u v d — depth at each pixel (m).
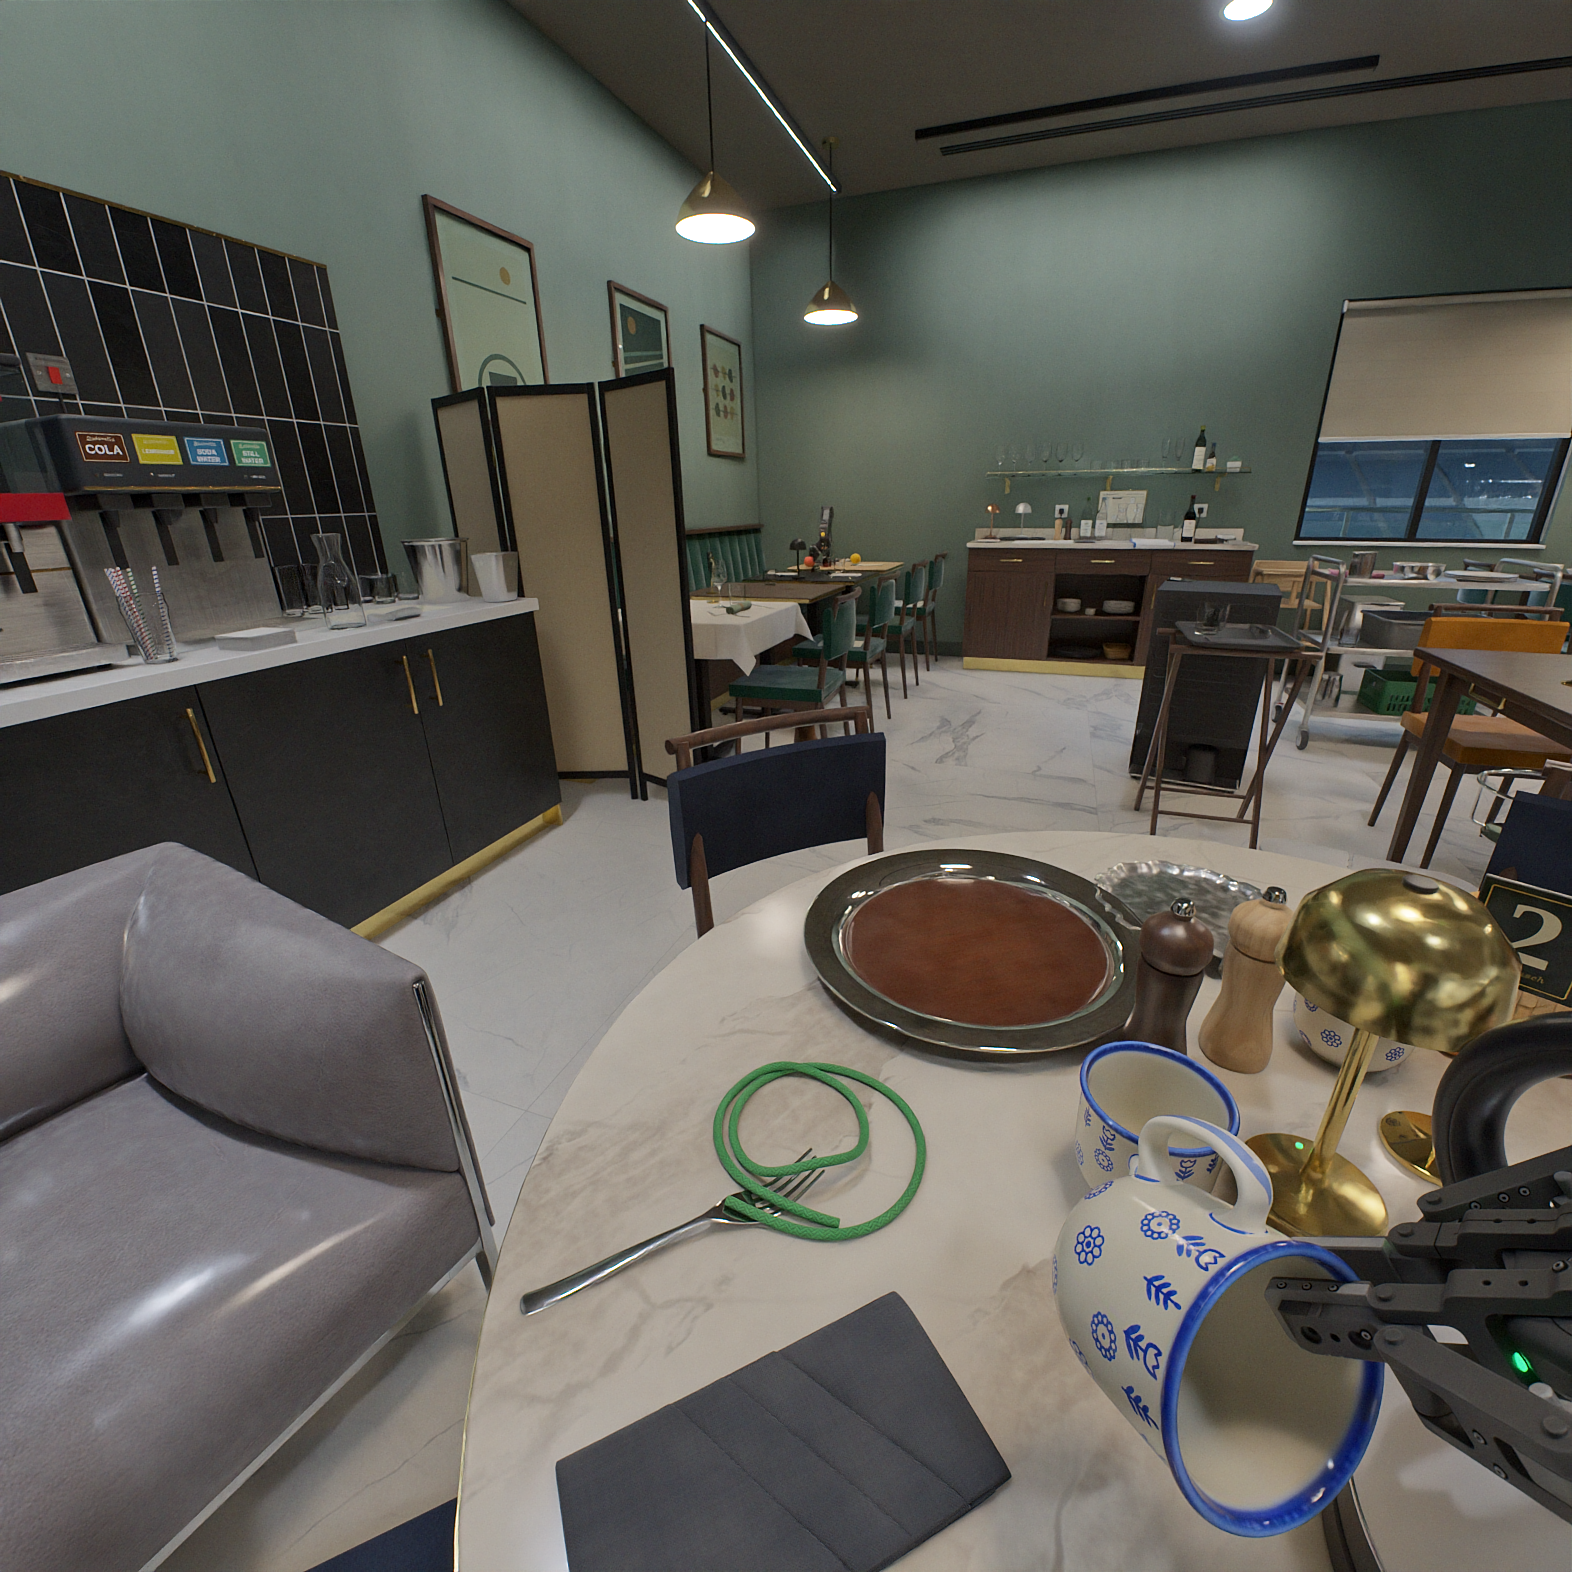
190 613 1.811
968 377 5.037
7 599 1.390
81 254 1.728
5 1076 0.834
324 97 2.242
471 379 2.942
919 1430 0.347
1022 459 5.106
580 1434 0.352
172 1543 0.637
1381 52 3.246
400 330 2.618
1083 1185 0.480
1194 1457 0.241
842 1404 0.356
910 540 5.576
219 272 2.027
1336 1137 0.436
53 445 1.458
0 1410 0.578
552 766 2.718
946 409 5.159
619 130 3.661
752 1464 0.333
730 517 5.427
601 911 2.225
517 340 3.157
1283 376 4.427
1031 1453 0.341
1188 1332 0.217
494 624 2.351
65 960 0.909
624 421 2.453
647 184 3.948
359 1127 0.805
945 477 5.326
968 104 3.740
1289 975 0.403
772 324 5.354
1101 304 4.619
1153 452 4.816
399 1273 0.796
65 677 1.415
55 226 1.673
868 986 0.651
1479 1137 0.282
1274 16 3.012
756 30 3.110
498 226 2.991
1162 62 3.362
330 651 1.791
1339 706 3.595
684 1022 0.643
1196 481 4.790
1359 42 3.176
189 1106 0.907
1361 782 3.099
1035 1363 0.379
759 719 1.207
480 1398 0.367
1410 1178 0.475
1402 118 3.825
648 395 2.344
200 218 1.967
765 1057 0.600
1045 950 0.716
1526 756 2.078
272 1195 0.779
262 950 0.838
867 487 5.544
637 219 3.900
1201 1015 0.636
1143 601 4.740
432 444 2.815
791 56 3.305
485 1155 1.382
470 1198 0.883
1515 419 4.138
